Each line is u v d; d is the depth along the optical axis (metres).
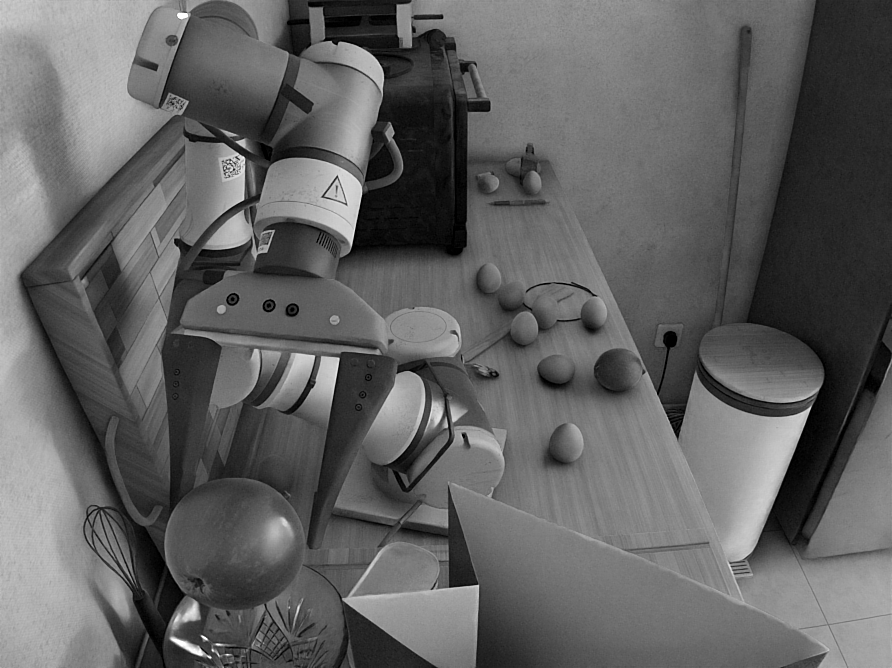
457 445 0.602
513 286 1.144
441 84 1.155
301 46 1.589
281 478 0.804
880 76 1.315
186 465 0.389
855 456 1.508
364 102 0.445
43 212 0.512
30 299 0.493
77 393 0.542
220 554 0.332
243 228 0.587
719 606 0.391
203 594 0.342
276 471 0.801
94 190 0.602
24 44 0.471
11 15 0.449
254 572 0.336
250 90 0.409
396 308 1.182
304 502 0.821
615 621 0.448
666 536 0.707
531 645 0.515
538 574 0.467
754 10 1.566
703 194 1.847
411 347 0.703
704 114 1.718
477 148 1.755
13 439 0.463
